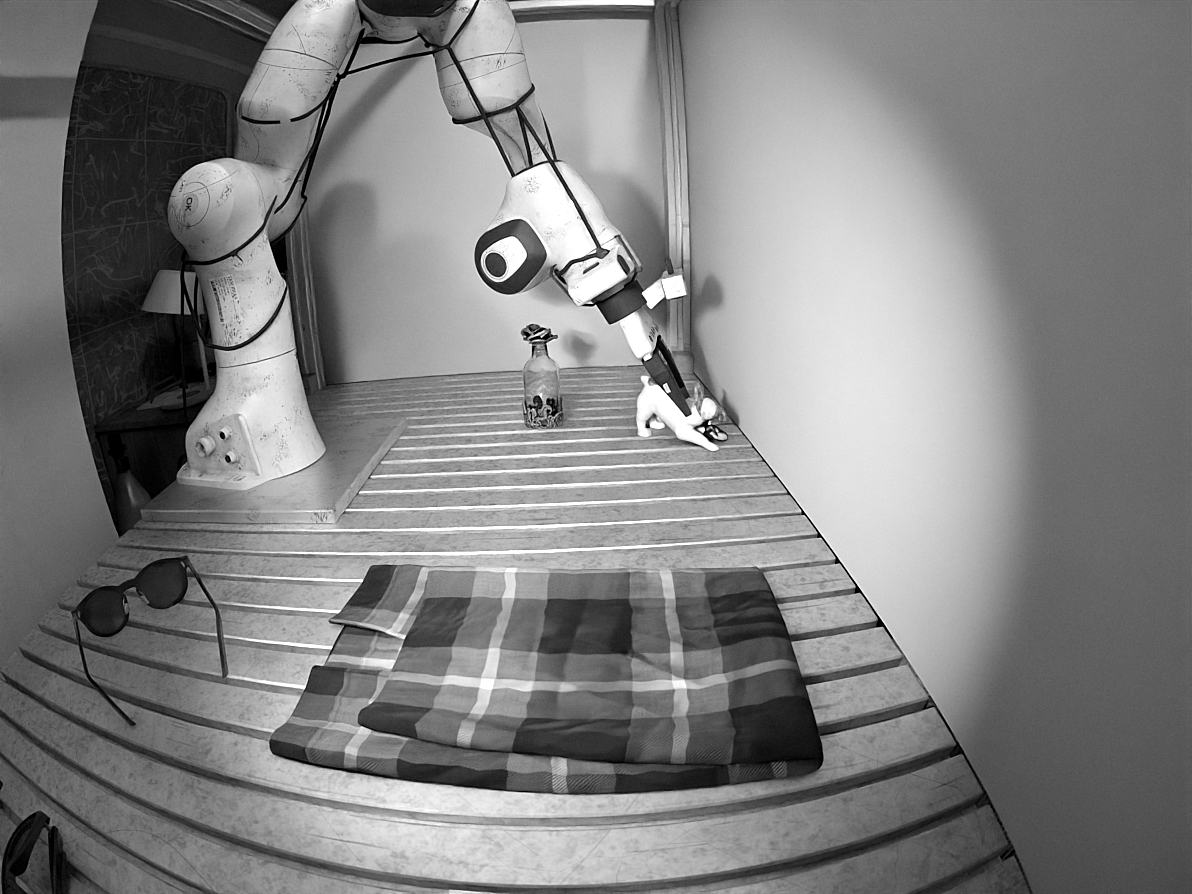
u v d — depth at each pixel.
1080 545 0.168
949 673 0.267
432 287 1.031
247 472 0.600
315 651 0.366
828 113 0.372
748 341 0.683
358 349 1.070
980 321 0.240
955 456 0.276
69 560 0.520
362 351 1.072
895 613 0.343
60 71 0.320
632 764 0.267
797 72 0.407
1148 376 0.122
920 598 0.311
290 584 0.436
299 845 0.207
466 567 0.428
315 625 0.386
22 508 0.428
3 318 0.374
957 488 0.274
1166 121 0.065
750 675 0.311
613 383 0.981
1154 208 0.096
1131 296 0.125
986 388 0.242
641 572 0.417
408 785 0.257
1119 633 0.132
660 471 0.632
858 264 0.376
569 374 1.051
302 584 0.447
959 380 0.267
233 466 0.601
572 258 0.620
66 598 0.370
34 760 0.177
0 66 0.167
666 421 0.715
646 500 0.571
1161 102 0.062
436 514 0.555
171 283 1.095
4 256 0.350
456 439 0.753
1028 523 0.208
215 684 0.312
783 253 0.531
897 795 0.223
